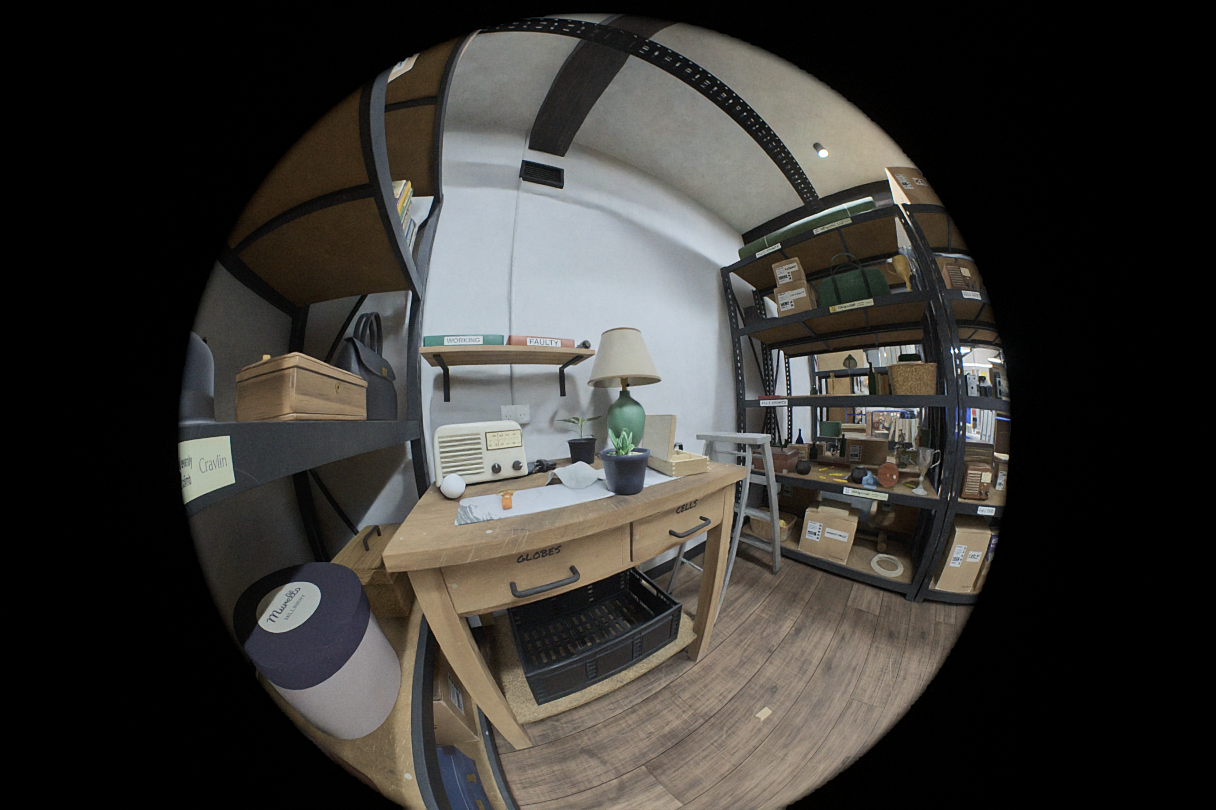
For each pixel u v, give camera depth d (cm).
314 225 17.9
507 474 66.7
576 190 98.7
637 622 84.4
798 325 123.6
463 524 36.9
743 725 35.8
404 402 73.7
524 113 63.8
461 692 44.1
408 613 41.3
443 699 31.2
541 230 92.7
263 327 25.8
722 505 64.1
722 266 160.9
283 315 35.1
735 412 167.4
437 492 55.4
